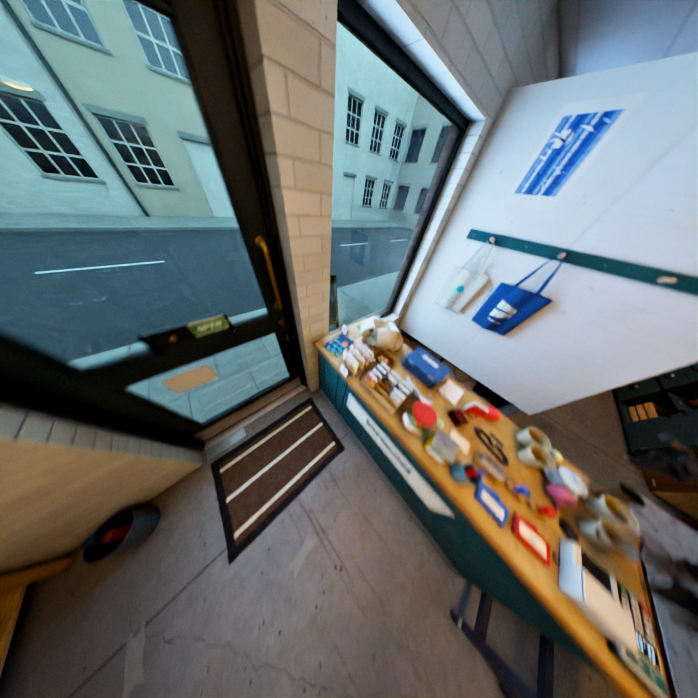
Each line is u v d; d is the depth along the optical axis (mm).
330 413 1631
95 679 695
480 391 2022
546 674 715
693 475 497
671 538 627
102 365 631
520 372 1426
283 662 762
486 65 728
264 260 772
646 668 398
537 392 1393
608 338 1005
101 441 689
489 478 668
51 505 677
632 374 993
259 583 904
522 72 893
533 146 929
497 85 837
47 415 572
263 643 788
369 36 508
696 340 810
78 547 920
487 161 1078
